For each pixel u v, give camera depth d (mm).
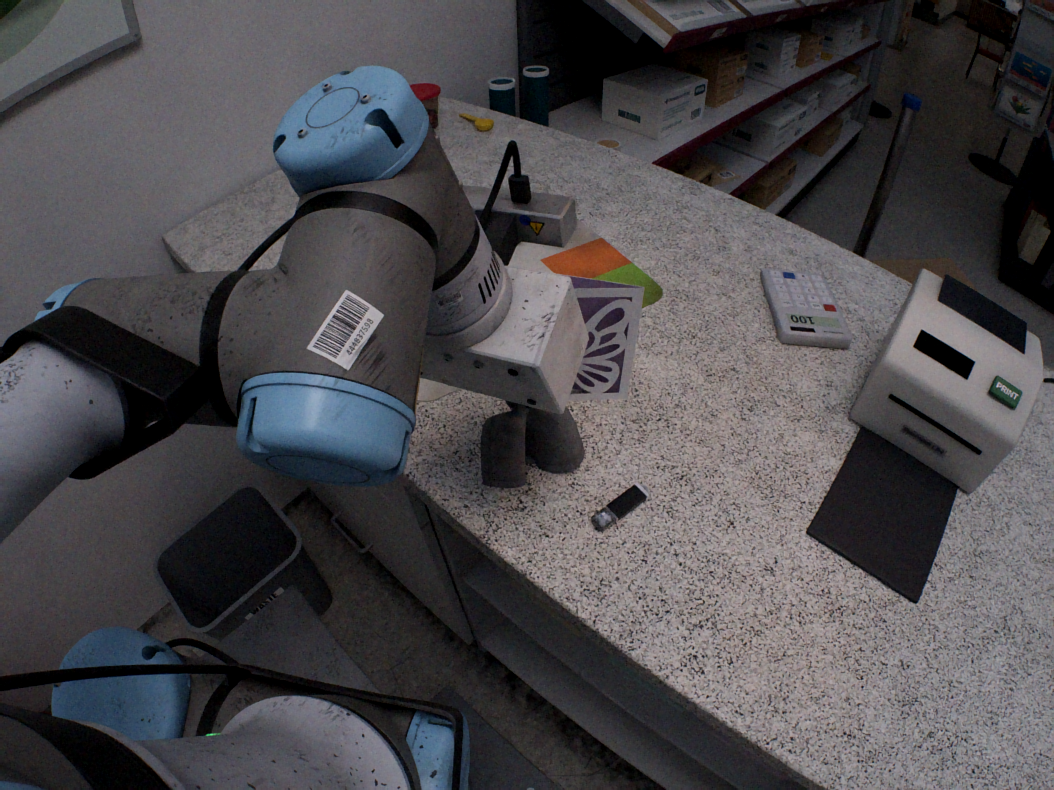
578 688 1138
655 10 1082
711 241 818
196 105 825
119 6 598
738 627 446
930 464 532
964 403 470
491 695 1217
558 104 1552
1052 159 1785
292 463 184
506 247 352
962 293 518
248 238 860
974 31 9265
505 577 917
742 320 701
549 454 545
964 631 414
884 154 3164
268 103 936
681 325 696
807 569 478
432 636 1317
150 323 181
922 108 3991
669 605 465
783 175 2302
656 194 909
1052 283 2029
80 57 597
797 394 618
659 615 459
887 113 3688
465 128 1102
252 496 1239
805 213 2579
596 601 470
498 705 1201
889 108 3850
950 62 5753
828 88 2457
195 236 880
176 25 708
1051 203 2338
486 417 606
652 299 726
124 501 1093
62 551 987
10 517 124
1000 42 9084
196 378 177
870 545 481
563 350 345
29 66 535
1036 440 554
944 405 484
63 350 151
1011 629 404
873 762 349
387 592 1394
